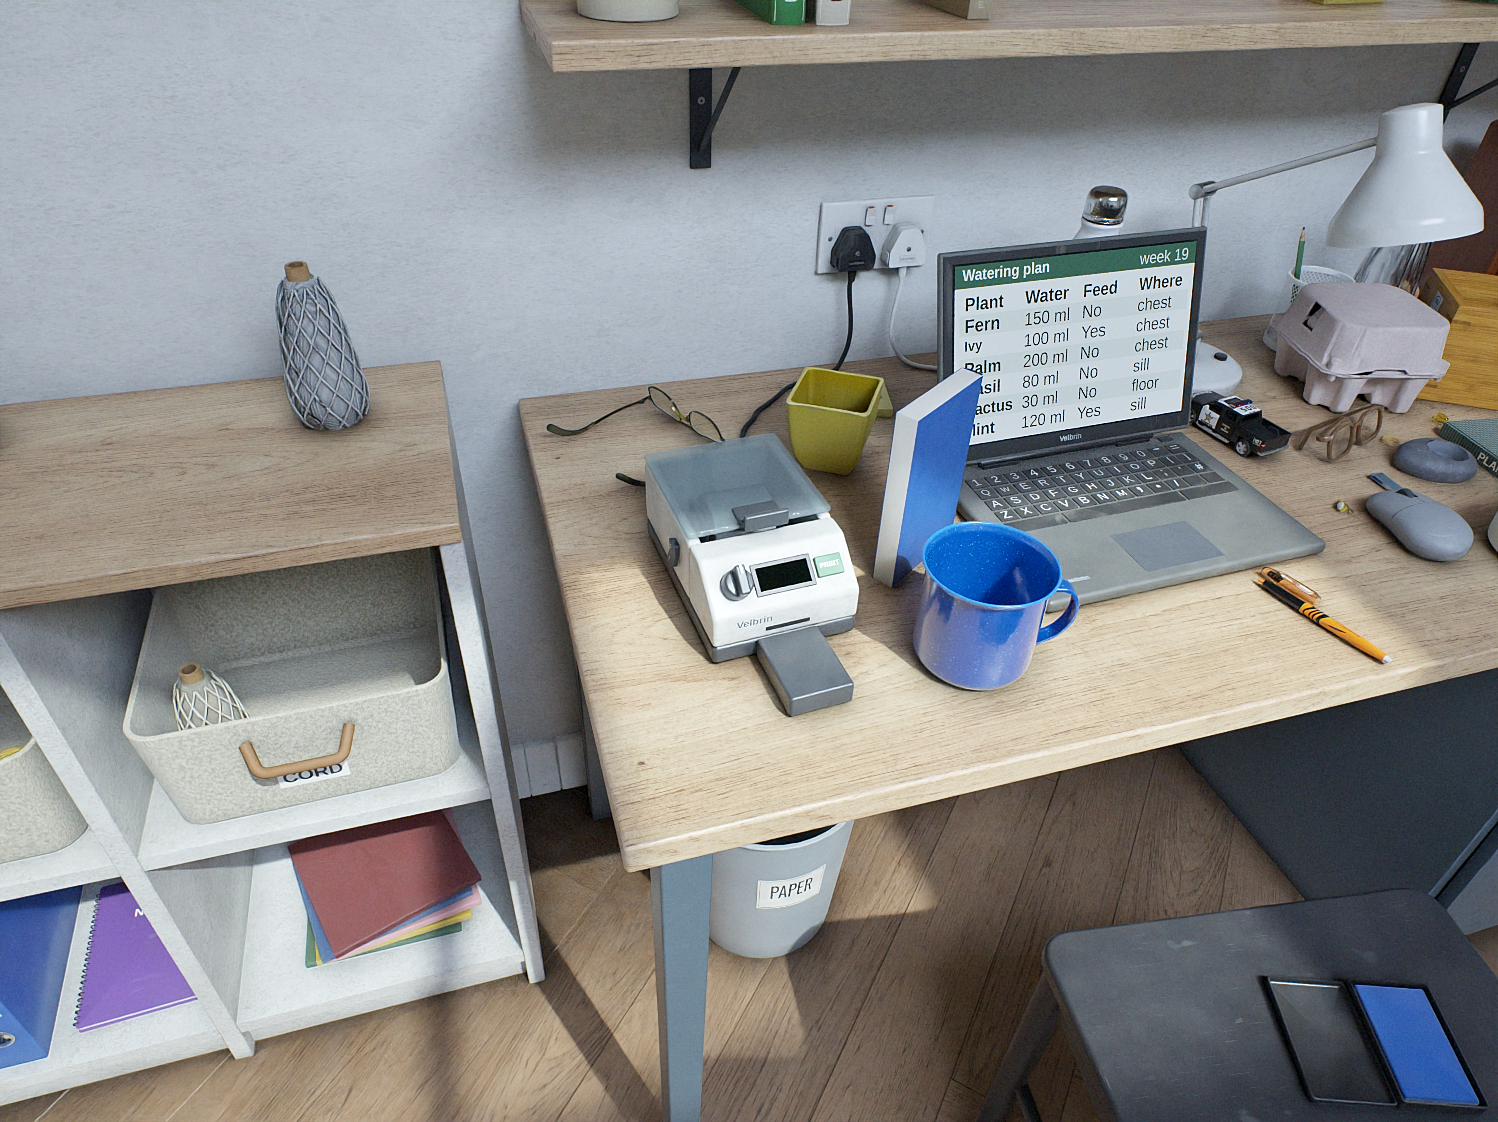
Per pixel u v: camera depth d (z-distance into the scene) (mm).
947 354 981
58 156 905
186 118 916
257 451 947
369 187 998
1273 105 1245
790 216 1148
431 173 1007
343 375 948
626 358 1197
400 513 874
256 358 1068
